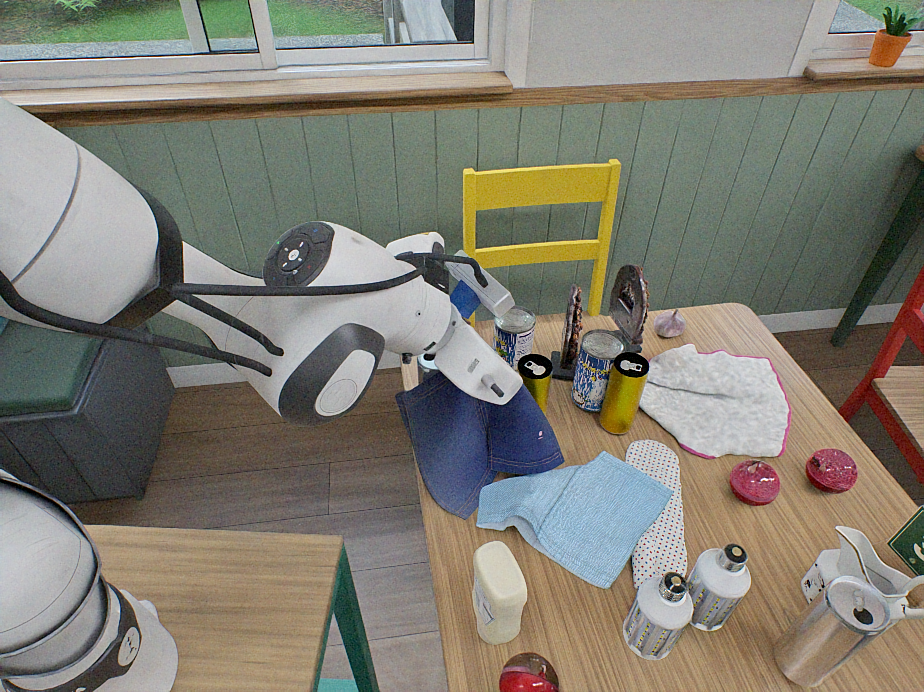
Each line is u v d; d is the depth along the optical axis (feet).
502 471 2.828
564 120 5.258
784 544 2.652
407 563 5.181
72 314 1.137
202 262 1.691
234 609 2.556
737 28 4.952
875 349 7.274
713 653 2.309
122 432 5.327
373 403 6.549
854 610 1.961
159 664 2.286
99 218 1.092
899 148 5.938
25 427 4.723
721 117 5.448
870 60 5.286
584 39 4.839
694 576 2.298
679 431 3.051
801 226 6.421
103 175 1.129
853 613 2.095
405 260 1.949
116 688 2.091
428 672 4.535
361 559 5.204
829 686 2.227
